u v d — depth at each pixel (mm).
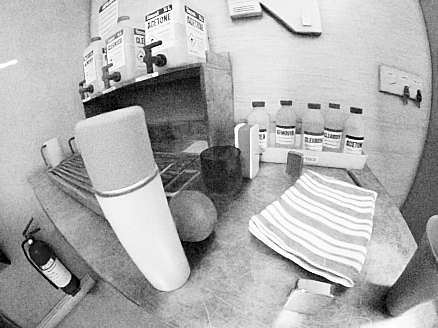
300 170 356
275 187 341
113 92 577
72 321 489
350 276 118
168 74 417
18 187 448
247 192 336
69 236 224
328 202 257
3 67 248
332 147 425
